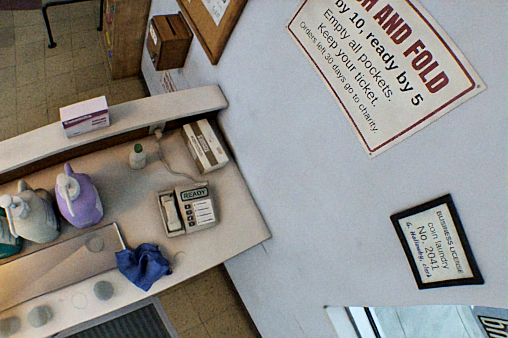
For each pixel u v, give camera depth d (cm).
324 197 79.8
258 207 116.0
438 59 38.7
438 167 46.4
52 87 186.0
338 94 63.5
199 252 99.0
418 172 51.1
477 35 31.5
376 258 67.9
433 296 52.6
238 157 117.4
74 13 223.2
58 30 207.6
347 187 70.8
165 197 96.8
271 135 92.8
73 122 72.5
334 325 90.6
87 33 220.2
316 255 91.3
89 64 208.8
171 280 90.8
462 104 37.8
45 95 180.9
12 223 47.6
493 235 37.9
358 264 74.6
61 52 200.8
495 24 29.4
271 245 116.6
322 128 72.2
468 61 34.1
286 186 94.6
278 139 90.3
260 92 90.3
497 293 39.1
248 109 99.6
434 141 45.7
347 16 52.3
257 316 161.7
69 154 88.0
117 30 163.1
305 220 91.1
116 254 86.1
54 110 180.6
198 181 110.2
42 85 182.4
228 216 109.4
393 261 62.8
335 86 63.4
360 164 64.8
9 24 187.5
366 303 75.1
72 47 207.6
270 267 124.0
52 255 75.8
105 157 98.2
